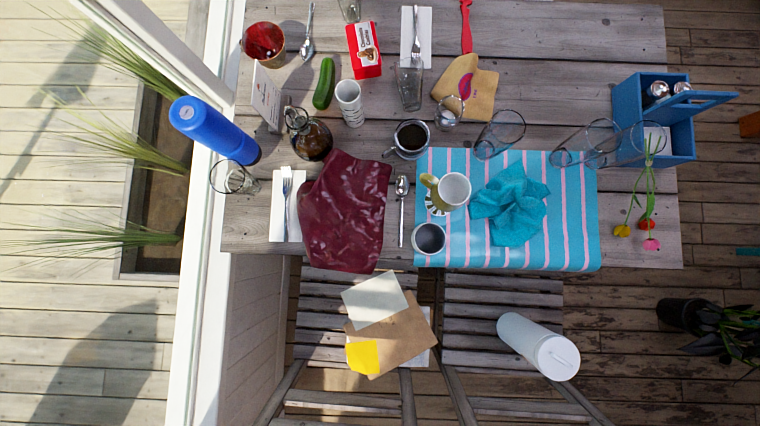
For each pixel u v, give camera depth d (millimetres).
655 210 674
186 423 788
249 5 741
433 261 665
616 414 1330
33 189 1471
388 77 717
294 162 694
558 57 718
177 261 1036
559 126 700
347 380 1356
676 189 679
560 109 704
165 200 1062
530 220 641
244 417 998
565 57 718
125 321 1395
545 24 729
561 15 731
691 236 1420
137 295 1408
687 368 1350
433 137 698
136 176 1029
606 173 685
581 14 731
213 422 787
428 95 711
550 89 710
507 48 722
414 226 674
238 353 945
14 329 1394
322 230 636
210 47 912
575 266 662
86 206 1489
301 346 934
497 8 734
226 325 828
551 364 674
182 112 454
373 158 693
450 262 666
